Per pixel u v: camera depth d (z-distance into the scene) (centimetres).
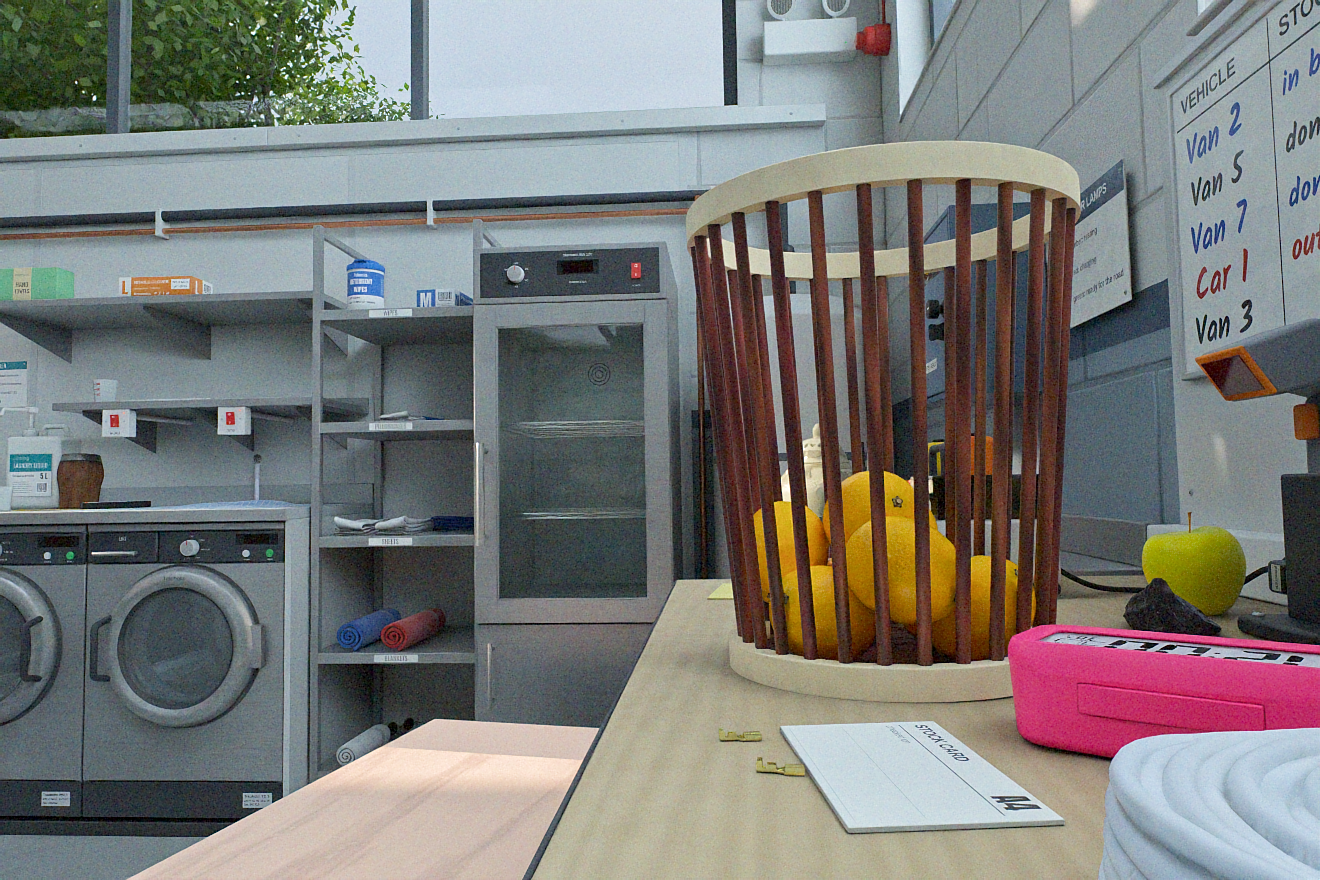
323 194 320.6
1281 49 83.0
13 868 232.0
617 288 247.0
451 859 125.6
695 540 304.8
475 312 249.6
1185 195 100.6
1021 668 39.8
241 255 321.5
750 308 52.2
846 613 49.3
